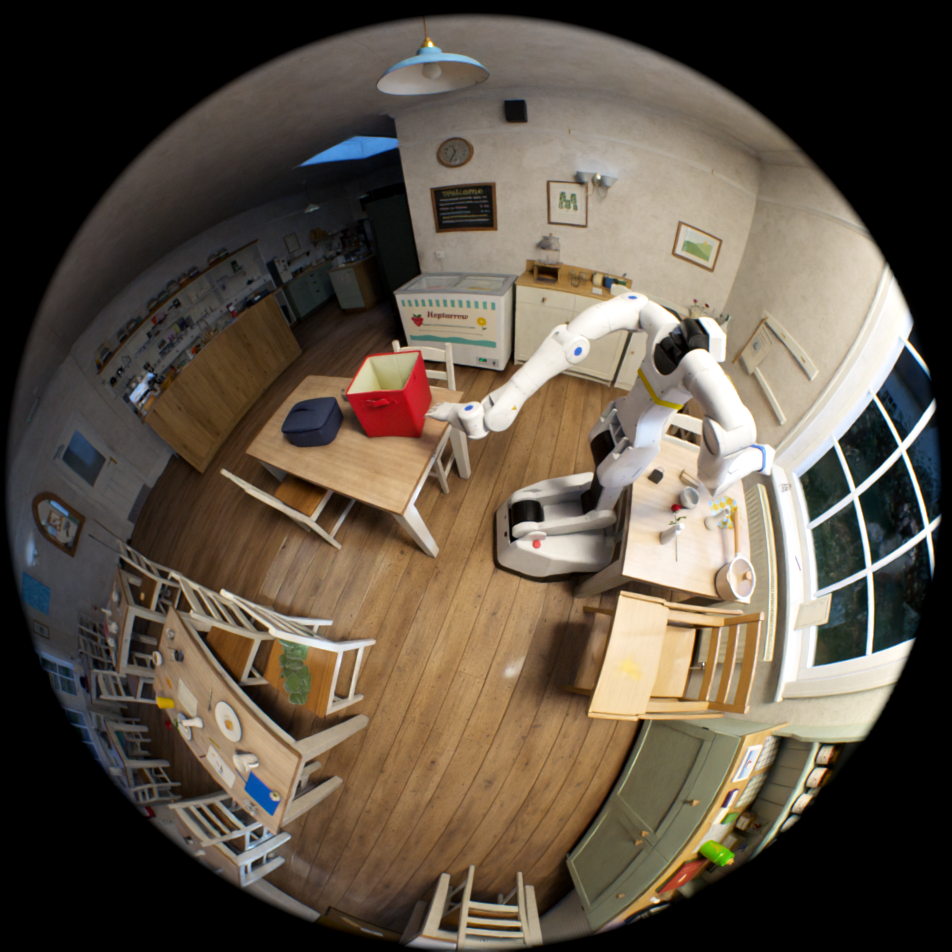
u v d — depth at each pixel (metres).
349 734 0.901
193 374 1.796
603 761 0.876
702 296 1.441
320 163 1.409
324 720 1.095
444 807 0.783
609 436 0.827
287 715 1.078
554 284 1.758
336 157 1.481
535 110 0.573
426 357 1.418
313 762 0.901
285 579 1.606
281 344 2.899
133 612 0.754
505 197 1.423
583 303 1.759
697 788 0.281
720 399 0.361
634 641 0.678
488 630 1.406
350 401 0.998
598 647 1.034
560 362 0.660
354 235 4.473
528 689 1.204
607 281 1.729
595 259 1.677
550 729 1.055
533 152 0.967
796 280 0.425
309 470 1.143
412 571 1.617
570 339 0.612
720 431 0.375
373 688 1.237
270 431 1.330
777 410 0.863
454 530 1.742
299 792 0.632
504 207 1.514
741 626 0.780
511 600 1.488
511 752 0.998
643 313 0.559
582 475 1.448
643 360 0.595
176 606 1.295
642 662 0.635
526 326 2.157
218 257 1.962
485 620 1.438
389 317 3.508
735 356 1.321
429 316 2.157
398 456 1.137
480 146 1.001
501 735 1.065
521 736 1.051
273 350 2.811
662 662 0.751
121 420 1.487
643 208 1.075
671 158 0.537
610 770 0.826
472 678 1.264
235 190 0.896
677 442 1.139
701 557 0.792
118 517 1.615
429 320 2.197
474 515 1.786
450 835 0.635
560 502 1.351
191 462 2.065
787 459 0.821
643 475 1.001
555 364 0.663
